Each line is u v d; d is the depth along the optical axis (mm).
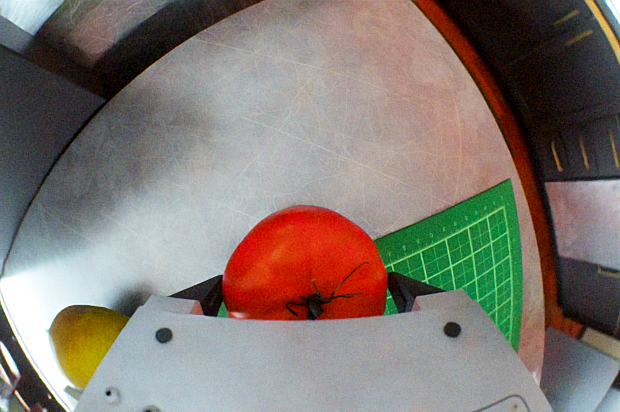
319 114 161
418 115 165
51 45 71
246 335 64
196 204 158
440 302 85
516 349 180
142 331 59
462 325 62
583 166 614
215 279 118
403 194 166
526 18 509
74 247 151
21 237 143
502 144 171
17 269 142
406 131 165
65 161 148
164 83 153
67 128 132
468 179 170
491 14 676
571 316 876
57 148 137
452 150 168
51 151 132
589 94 415
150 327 61
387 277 127
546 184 912
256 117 159
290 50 158
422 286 105
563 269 943
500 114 1010
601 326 534
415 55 164
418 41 164
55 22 58
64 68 90
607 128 382
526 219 176
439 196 168
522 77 762
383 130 164
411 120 165
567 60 442
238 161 159
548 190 911
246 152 159
